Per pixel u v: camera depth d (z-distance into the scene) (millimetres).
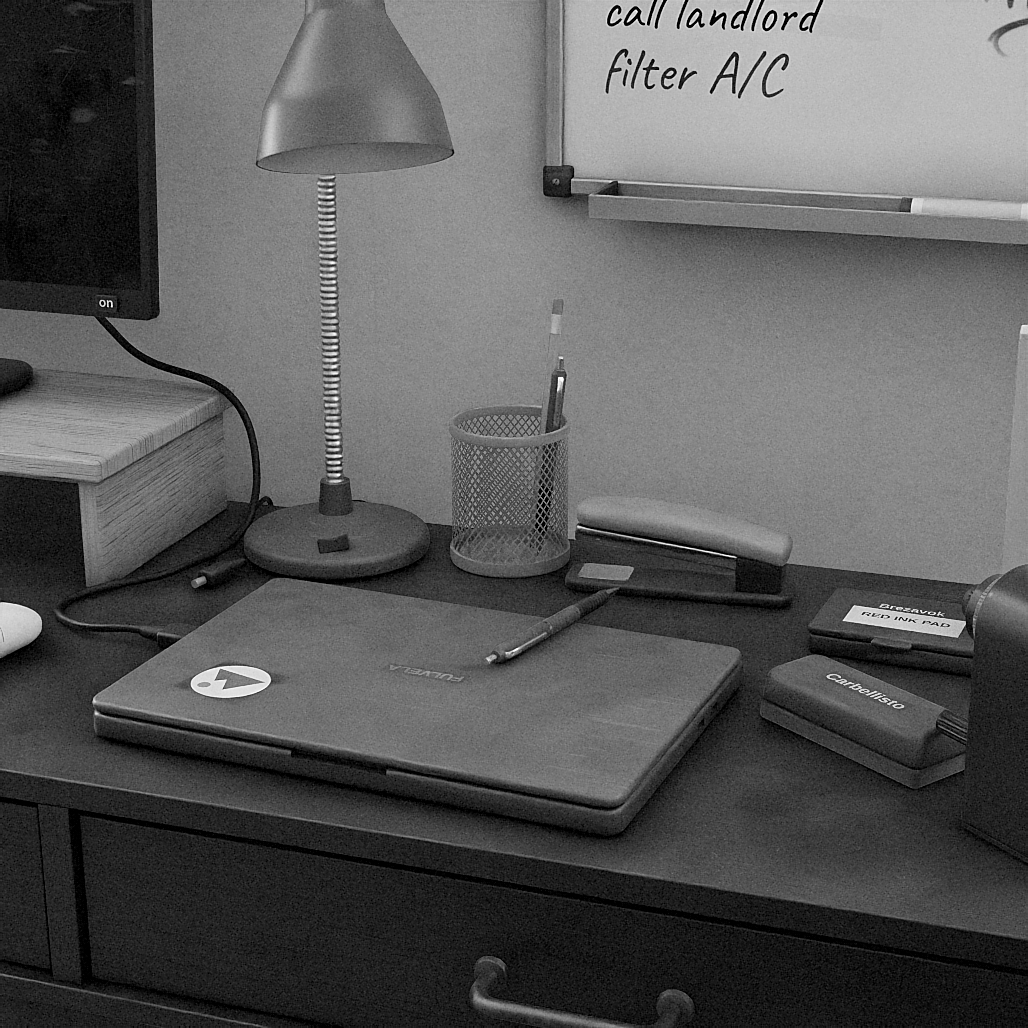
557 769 1045
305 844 1050
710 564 1329
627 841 1022
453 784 1048
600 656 1184
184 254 1573
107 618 1307
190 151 1545
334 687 1144
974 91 1333
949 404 1412
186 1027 1108
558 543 1428
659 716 1106
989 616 992
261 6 1490
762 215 1338
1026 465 1178
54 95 1334
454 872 1025
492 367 1517
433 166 1484
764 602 1317
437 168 1484
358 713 1111
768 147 1388
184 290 1583
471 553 1378
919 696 1187
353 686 1145
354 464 1580
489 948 1038
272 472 1607
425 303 1519
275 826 1053
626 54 1401
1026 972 947
